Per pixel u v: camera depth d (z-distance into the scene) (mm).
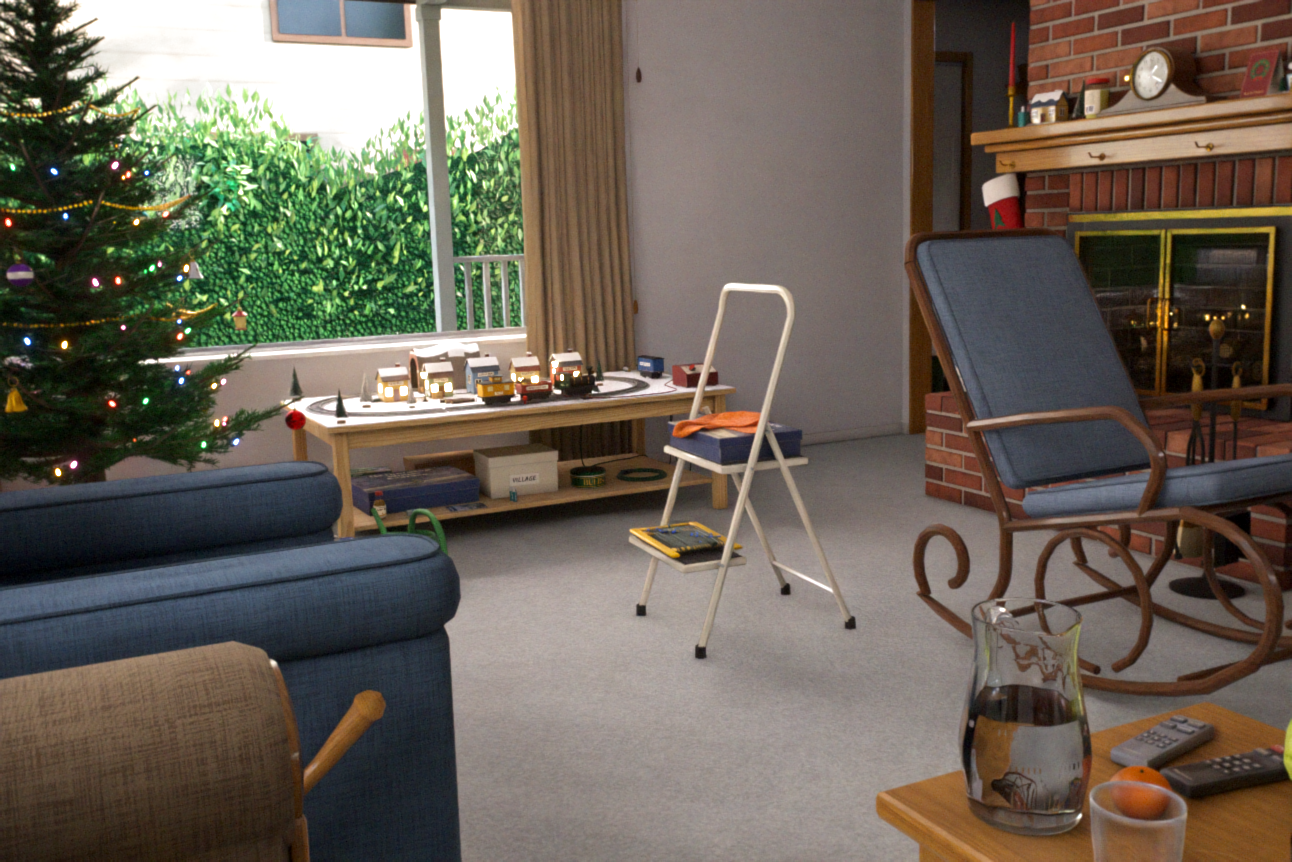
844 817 2183
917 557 3190
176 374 3610
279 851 1142
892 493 4781
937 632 3148
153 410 3460
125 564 2133
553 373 4313
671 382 4729
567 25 4943
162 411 3625
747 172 5560
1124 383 3175
